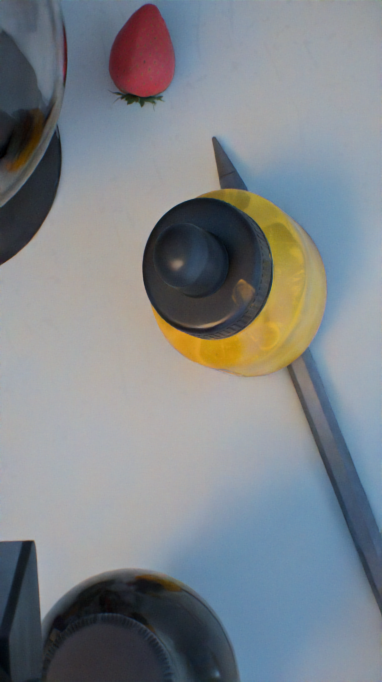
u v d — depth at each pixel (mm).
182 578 497
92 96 528
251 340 465
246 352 466
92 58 530
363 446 502
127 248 517
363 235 516
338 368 507
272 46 529
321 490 500
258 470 502
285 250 465
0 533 501
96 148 524
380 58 527
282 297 463
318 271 486
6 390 510
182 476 503
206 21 531
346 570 495
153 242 452
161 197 520
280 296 463
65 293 515
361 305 511
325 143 522
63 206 521
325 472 501
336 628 492
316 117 524
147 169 522
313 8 531
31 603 247
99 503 502
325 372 507
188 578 497
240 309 443
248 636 493
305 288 468
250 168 521
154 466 504
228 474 502
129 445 505
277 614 493
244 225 444
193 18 532
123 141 524
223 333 451
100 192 521
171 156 523
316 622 493
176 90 527
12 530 501
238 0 532
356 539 490
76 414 508
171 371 509
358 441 503
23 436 507
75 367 511
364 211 517
